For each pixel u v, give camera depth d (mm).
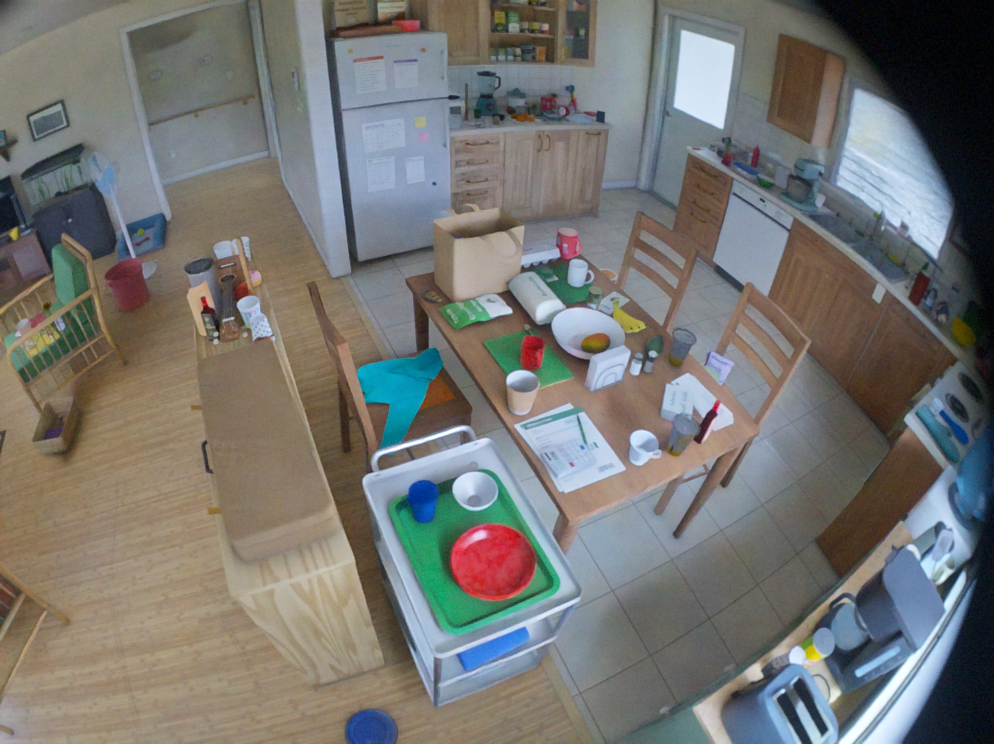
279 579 1140
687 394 1610
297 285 3589
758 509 2158
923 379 1917
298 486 1174
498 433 2585
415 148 3171
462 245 1877
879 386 2290
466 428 1555
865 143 2104
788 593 1834
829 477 2227
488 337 1914
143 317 3487
